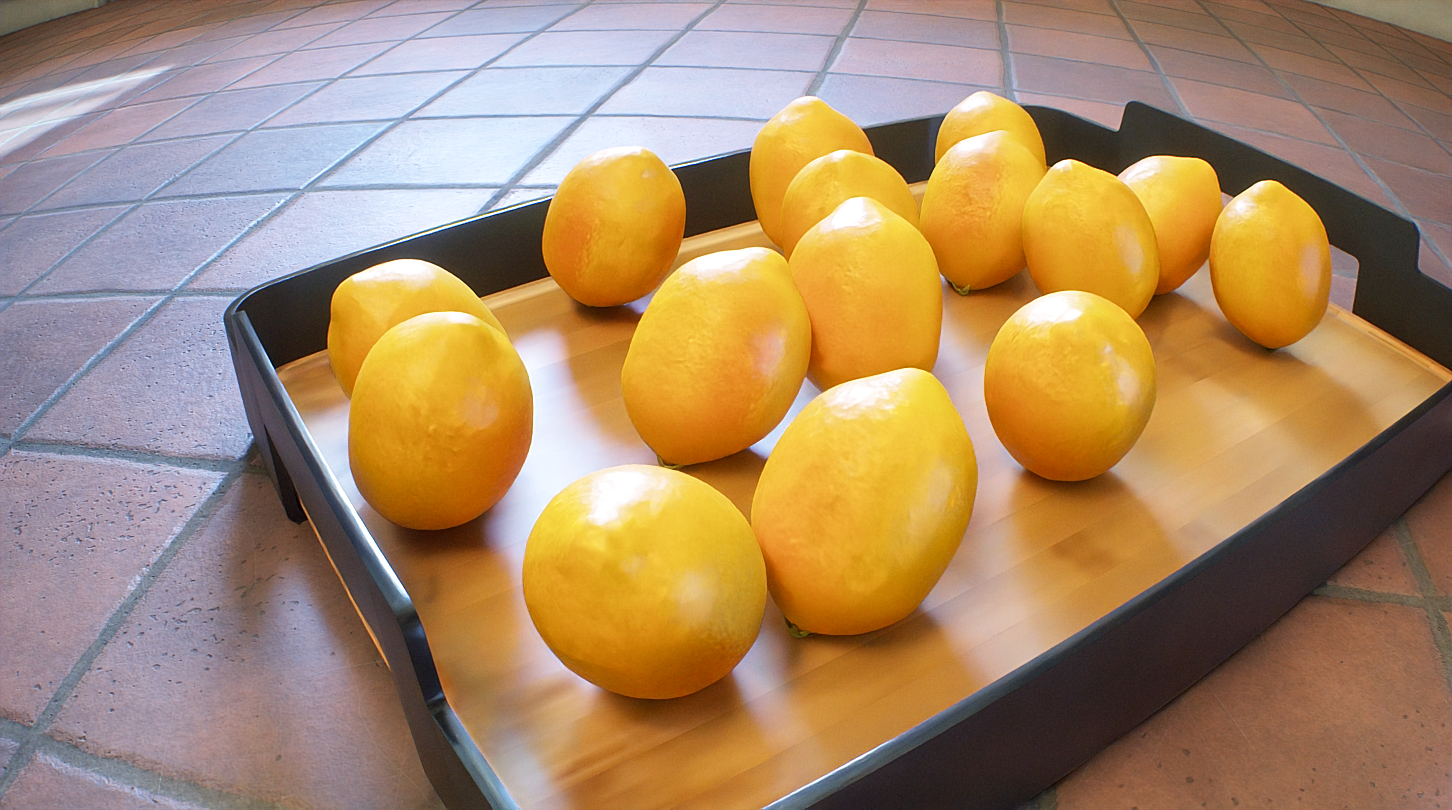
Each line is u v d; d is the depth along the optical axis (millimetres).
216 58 1163
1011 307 502
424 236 472
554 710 307
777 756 294
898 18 1117
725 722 304
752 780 288
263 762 309
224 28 1357
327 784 304
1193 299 519
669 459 389
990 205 475
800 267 396
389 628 254
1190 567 289
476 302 385
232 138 838
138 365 511
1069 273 445
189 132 876
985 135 492
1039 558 359
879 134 592
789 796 231
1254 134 837
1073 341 336
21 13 2098
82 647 345
